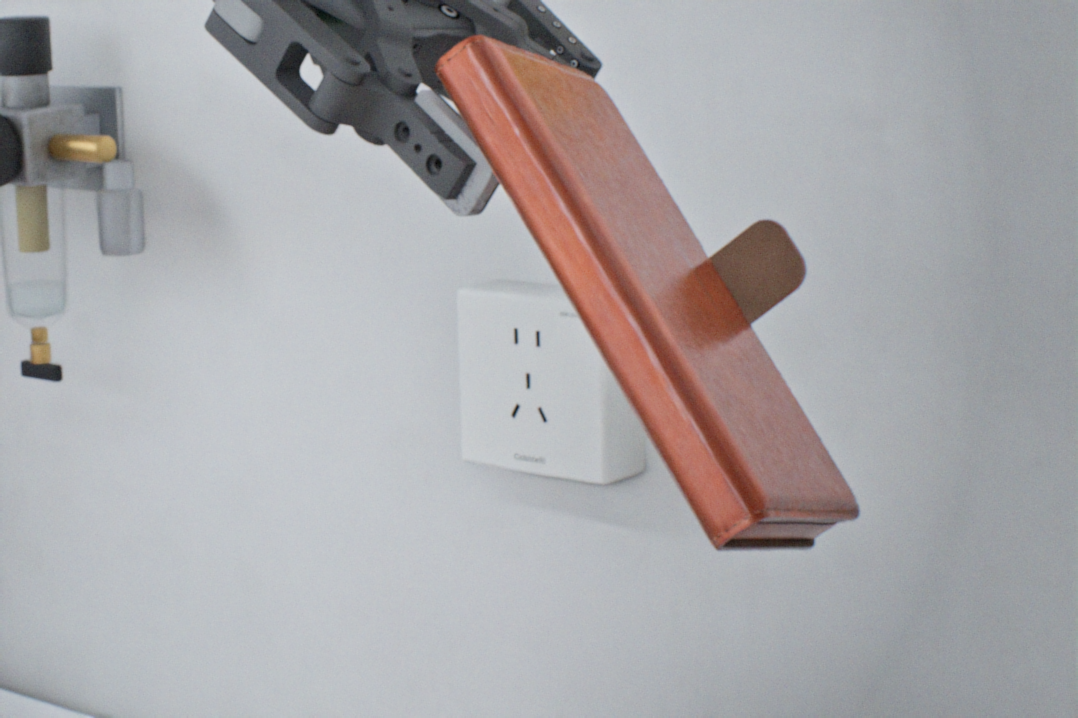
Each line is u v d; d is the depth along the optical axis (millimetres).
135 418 1379
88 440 1411
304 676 1312
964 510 1016
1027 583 999
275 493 1308
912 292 1019
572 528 1167
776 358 1071
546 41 816
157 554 1383
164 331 1351
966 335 1003
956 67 989
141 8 1327
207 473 1343
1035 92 966
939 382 1016
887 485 1040
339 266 1251
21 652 1485
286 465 1299
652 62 1096
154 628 1394
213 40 1292
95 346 1395
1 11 1411
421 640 1248
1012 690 1011
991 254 990
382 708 1274
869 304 1034
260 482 1315
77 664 1448
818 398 1059
